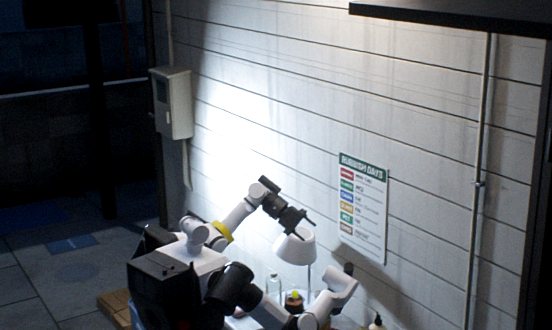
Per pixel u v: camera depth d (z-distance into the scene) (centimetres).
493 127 215.8
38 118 651.3
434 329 257.9
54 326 452.3
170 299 220.6
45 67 1166.2
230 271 219.7
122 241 577.2
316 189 309.0
